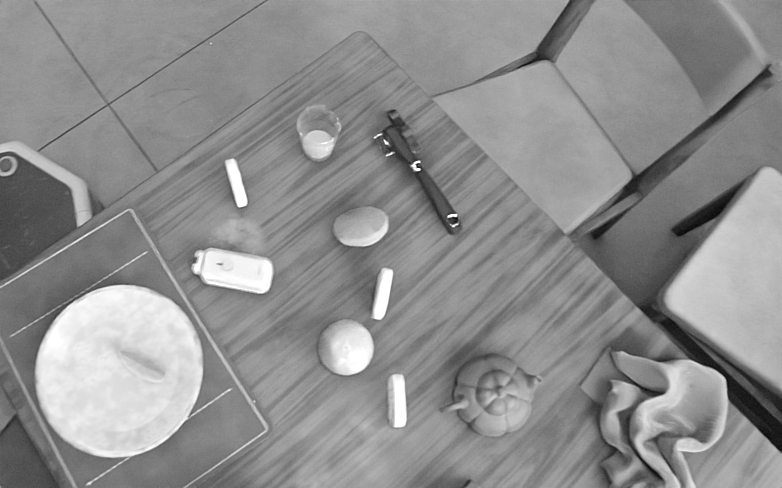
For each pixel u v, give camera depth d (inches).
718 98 49.13
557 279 41.99
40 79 81.66
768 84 45.15
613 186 56.92
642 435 35.85
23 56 83.22
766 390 63.90
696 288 52.37
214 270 40.43
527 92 61.42
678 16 51.30
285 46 84.45
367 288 41.73
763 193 56.41
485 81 62.00
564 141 59.01
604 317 40.74
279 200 44.56
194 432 37.17
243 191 42.65
